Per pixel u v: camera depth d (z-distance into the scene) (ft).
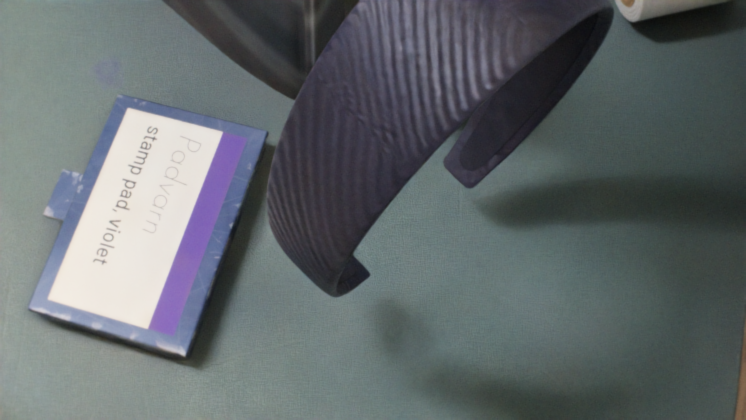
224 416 1.597
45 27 1.864
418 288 1.680
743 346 1.651
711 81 1.833
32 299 1.616
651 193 1.748
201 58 1.840
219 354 1.635
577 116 1.802
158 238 1.657
